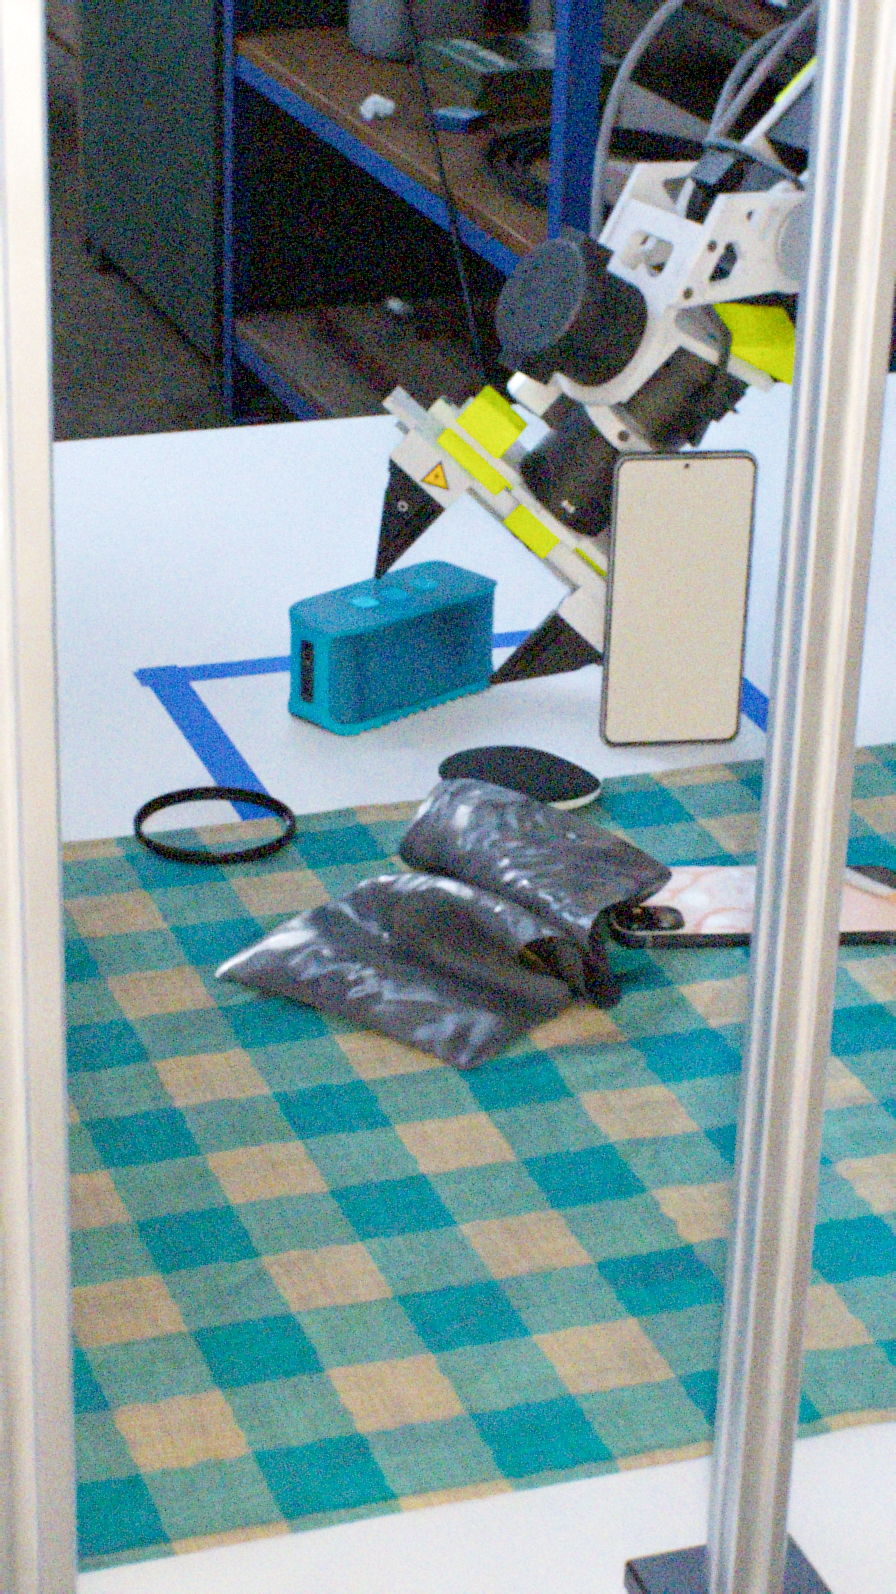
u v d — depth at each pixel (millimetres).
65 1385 925
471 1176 1356
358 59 4476
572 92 3483
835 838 976
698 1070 1442
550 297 1652
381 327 4737
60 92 6693
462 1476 1170
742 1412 1054
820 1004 999
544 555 1746
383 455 2185
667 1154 1376
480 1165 1364
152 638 1881
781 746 972
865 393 920
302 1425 1195
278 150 4771
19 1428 934
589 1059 1443
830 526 933
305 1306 1265
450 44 4291
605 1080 1430
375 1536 1140
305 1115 1396
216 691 1814
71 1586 953
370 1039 1459
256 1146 1372
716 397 1687
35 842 854
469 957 1515
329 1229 1316
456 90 4215
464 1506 1157
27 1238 905
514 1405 1211
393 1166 1361
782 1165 1020
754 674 1859
